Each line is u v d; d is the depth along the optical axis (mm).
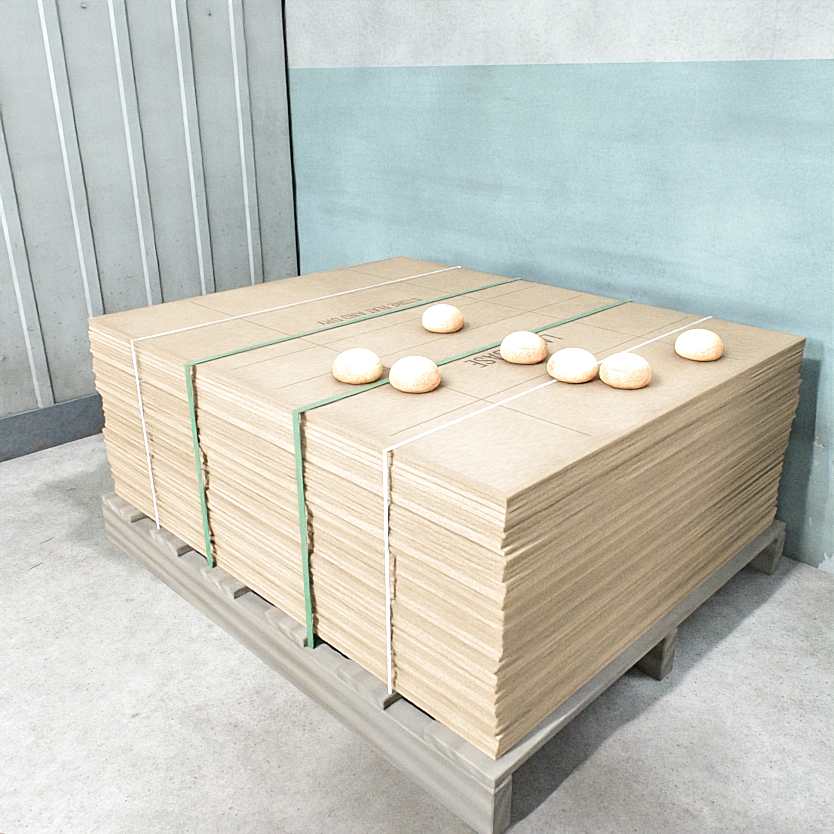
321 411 1259
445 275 2128
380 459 1158
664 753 1326
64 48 2169
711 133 1731
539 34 1964
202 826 1199
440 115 2257
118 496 1900
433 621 1175
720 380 1384
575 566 1157
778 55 1596
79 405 2460
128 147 2359
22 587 1765
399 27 2277
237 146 2604
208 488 1573
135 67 2313
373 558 1242
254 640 1535
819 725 1383
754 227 1720
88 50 2213
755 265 1740
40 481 2232
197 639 1600
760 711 1414
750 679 1489
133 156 2371
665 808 1226
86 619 1660
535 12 1956
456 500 1062
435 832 1188
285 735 1365
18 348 2297
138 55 2309
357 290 1979
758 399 1512
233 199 2645
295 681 1462
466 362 1474
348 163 2583
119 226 2405
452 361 1480
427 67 2243
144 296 2521
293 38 2610
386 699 1278
